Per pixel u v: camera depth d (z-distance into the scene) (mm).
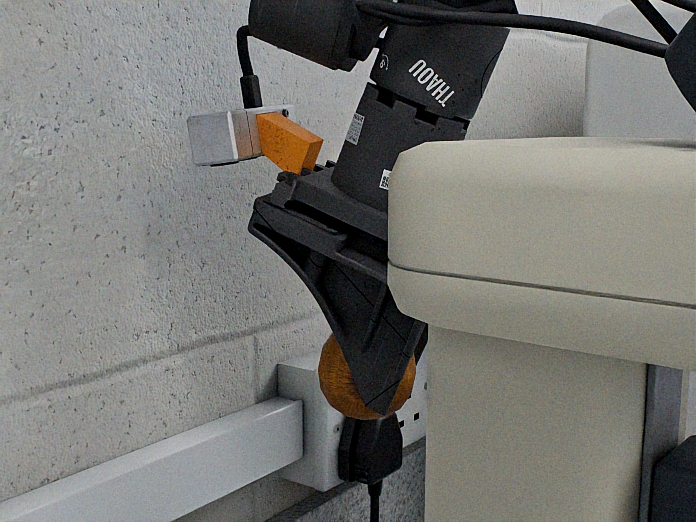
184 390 552
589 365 289
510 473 308
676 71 273
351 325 466
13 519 429
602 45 826
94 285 488
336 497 667
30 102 444
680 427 349
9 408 451
